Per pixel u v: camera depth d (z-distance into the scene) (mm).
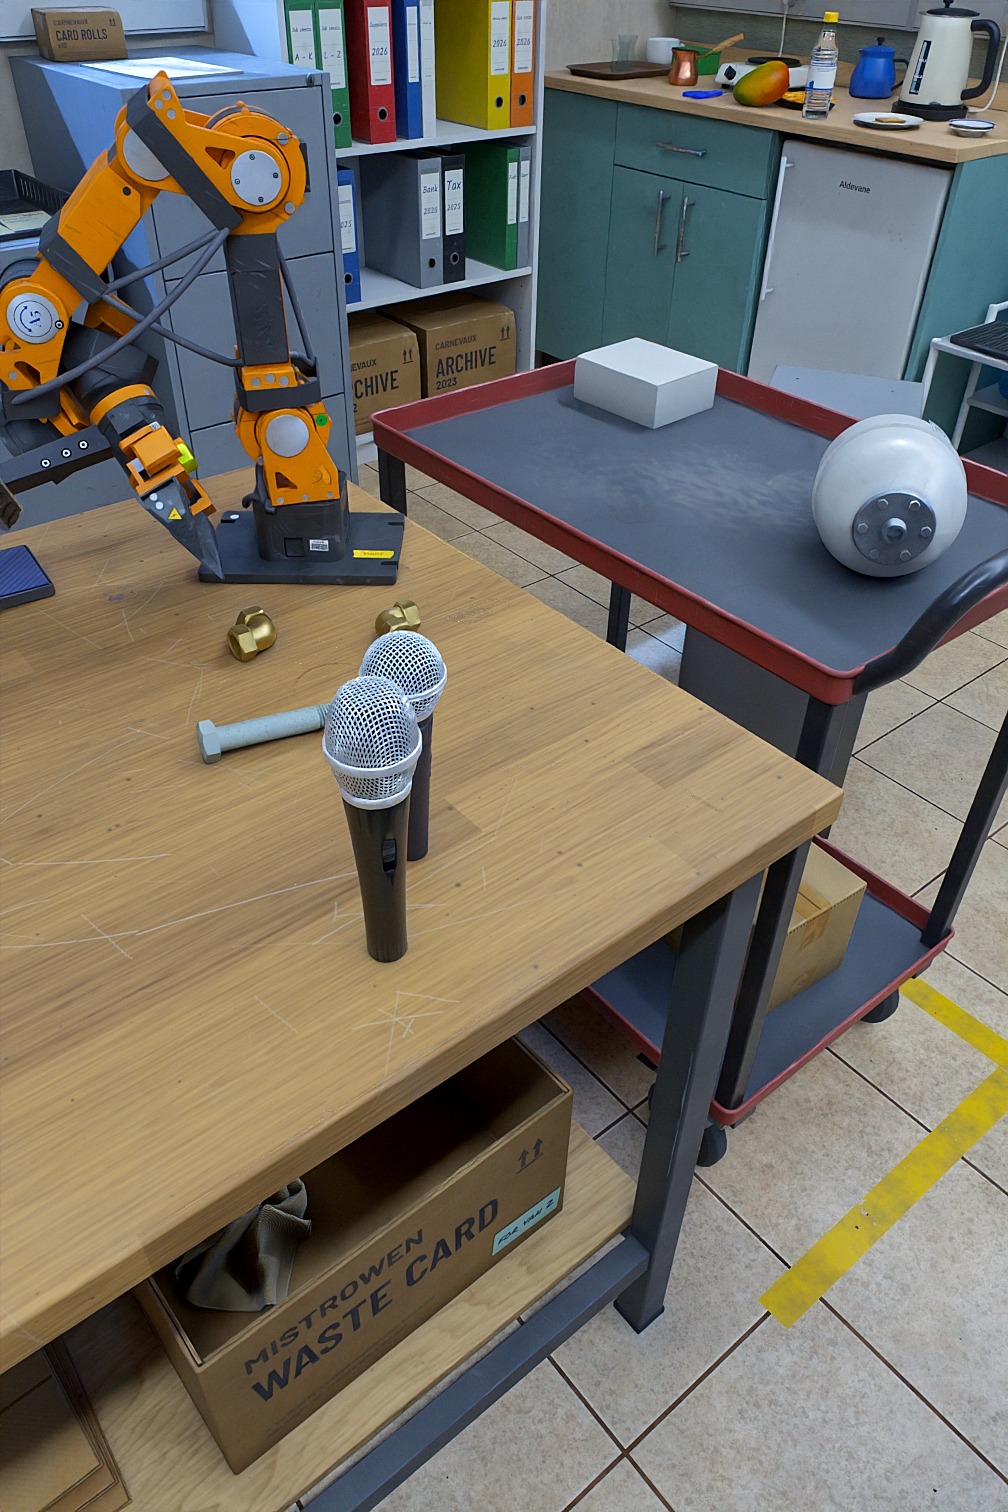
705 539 1107
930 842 1935
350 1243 1137
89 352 856
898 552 976
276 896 681
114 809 743
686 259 3063
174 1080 575
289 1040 596
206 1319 1073
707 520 1141
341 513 985
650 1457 1165
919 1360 1247
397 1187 1187
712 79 3171
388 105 2670
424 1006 616
